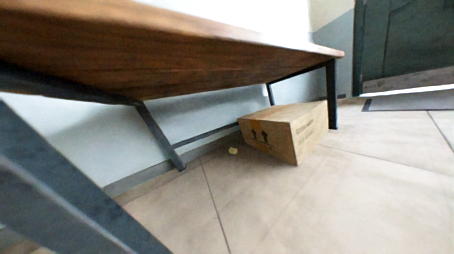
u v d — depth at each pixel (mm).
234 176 278
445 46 558
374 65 762
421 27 585
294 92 845
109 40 75
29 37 61
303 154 273
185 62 134
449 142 231
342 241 126
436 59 589
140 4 68
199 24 89
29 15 51
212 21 95
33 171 60
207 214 195
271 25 628
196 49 111
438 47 572
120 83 152
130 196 293
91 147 282
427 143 242
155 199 261
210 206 209
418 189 160
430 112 374
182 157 402
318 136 337
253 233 153
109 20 62
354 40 785
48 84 91
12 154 56
